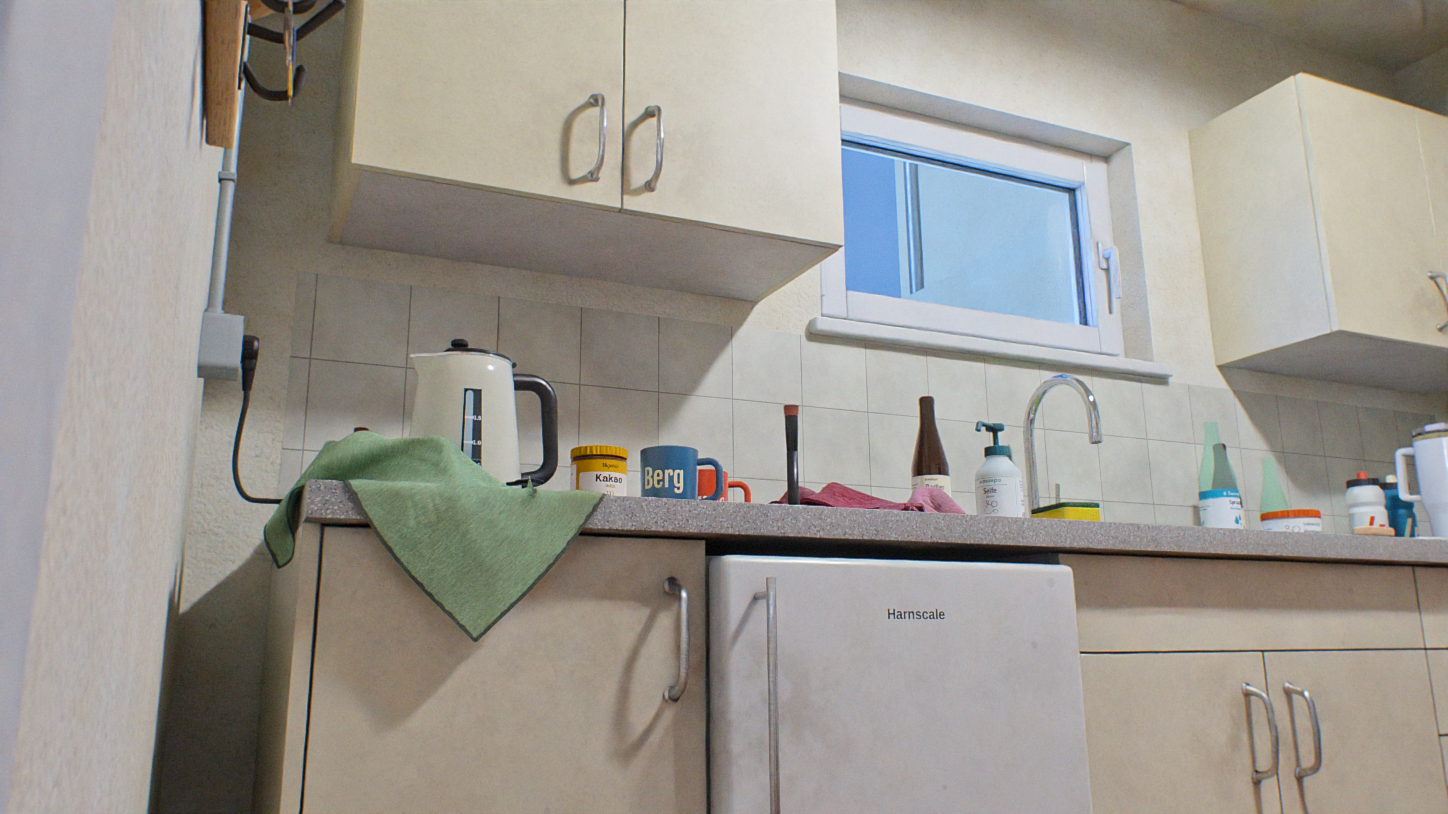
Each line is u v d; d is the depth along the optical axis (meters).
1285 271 2.518
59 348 0.159
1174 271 2.686
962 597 1.462
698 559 1.354
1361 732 1.787
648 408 2.003
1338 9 2.957
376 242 1.822
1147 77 2.800
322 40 1.893
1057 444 2.403
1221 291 2.677
